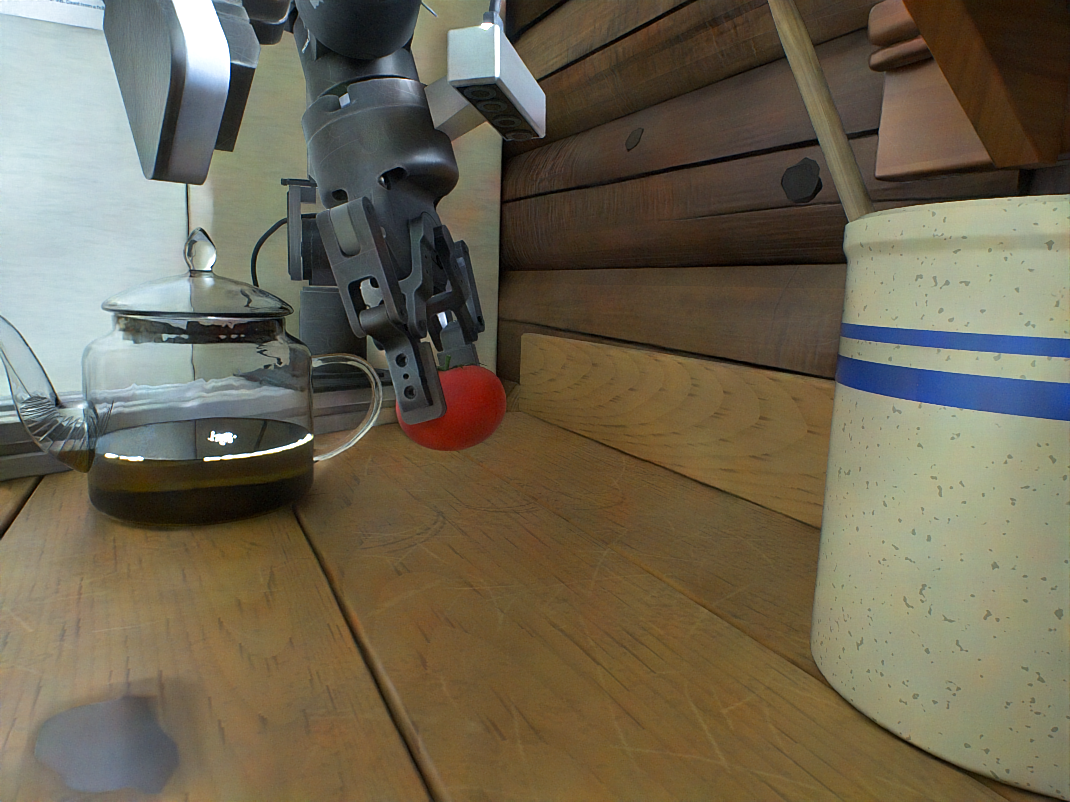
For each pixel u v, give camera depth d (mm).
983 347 197
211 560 352
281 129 798
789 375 454
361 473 524
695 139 579
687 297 609
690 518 446
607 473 550
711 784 203
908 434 217
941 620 211
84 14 703
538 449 624
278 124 796
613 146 697
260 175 796
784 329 505
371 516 427
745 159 528
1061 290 185
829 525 258
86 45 709
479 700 240
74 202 724
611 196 706
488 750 215
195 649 267
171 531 390
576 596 325
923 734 217
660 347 640
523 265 932
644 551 386
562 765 209
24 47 688
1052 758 198
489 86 327
